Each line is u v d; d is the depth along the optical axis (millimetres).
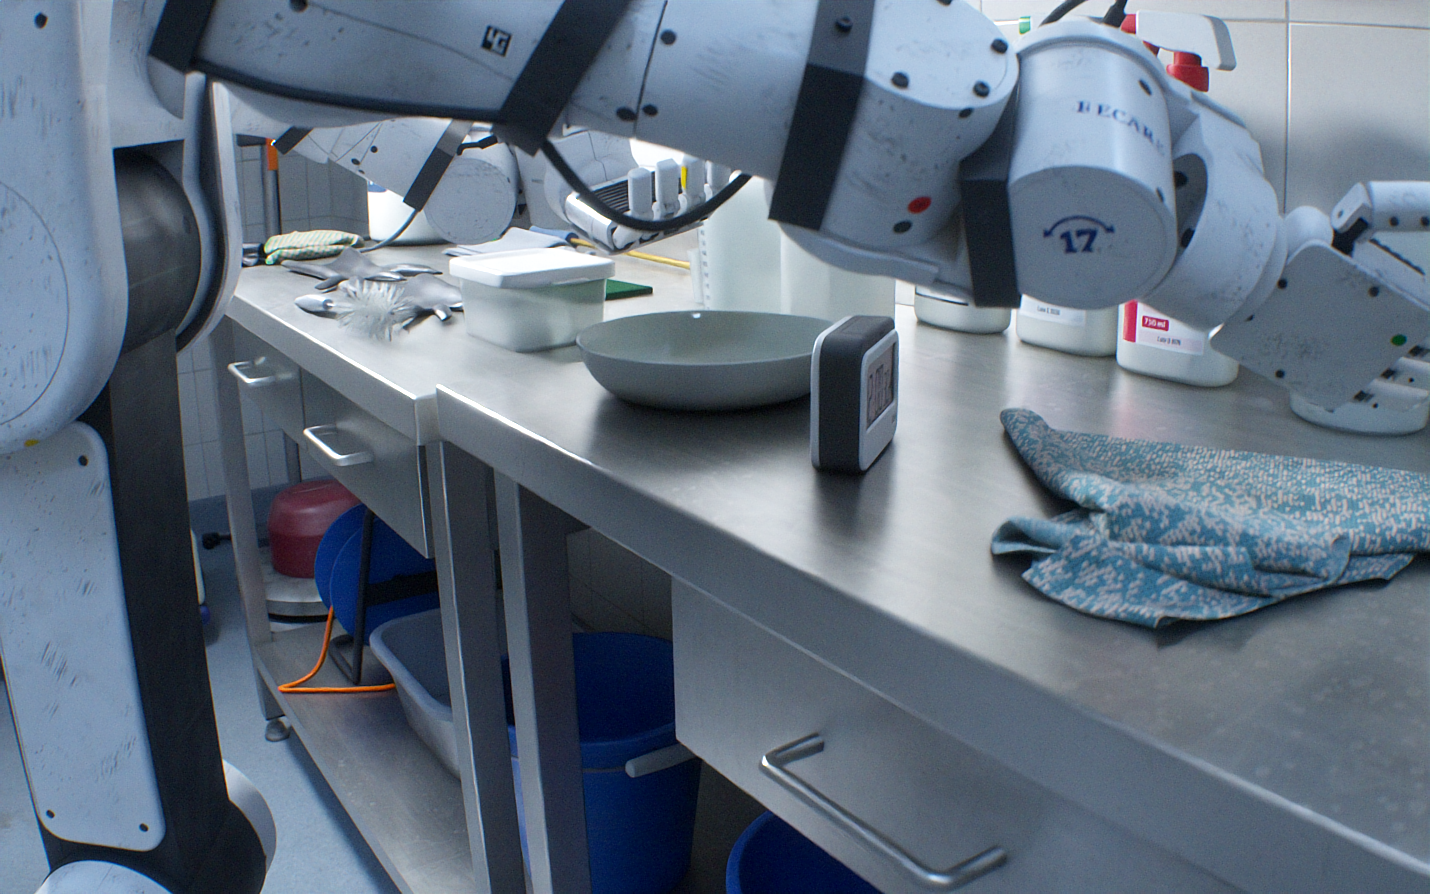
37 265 501
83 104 490
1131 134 429
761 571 564
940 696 470
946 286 485
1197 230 442
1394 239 833
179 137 640
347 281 1453
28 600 603
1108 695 414
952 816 521
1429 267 807
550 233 1848
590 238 894
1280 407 798
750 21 421
